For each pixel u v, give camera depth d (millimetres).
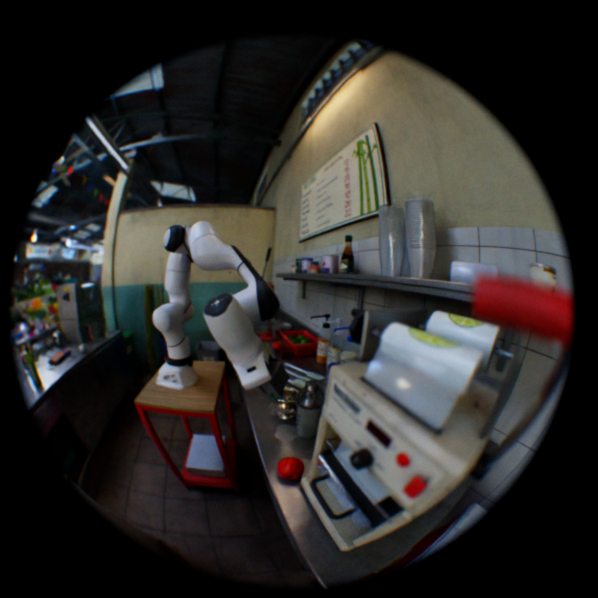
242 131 2271
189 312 755
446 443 92
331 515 150
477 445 71
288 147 1824
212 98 1296
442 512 124
